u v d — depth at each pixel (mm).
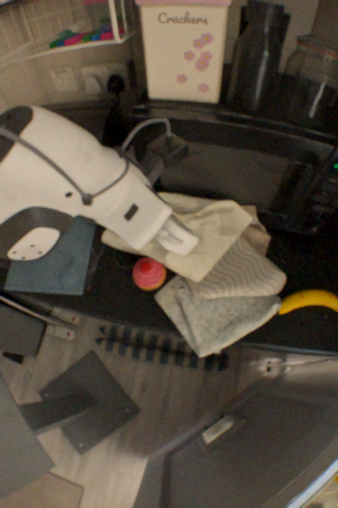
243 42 230
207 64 276
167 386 1147
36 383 1163
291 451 374
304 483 268
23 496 809
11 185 159
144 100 352
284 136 299
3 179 151
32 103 597
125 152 238
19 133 139
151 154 295
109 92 622
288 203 421
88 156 190
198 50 259
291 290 445
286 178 369
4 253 211
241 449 564
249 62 244
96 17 374
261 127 302
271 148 326
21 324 1081
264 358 747
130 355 1189
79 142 180
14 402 416
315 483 260
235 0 329
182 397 1114
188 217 441
